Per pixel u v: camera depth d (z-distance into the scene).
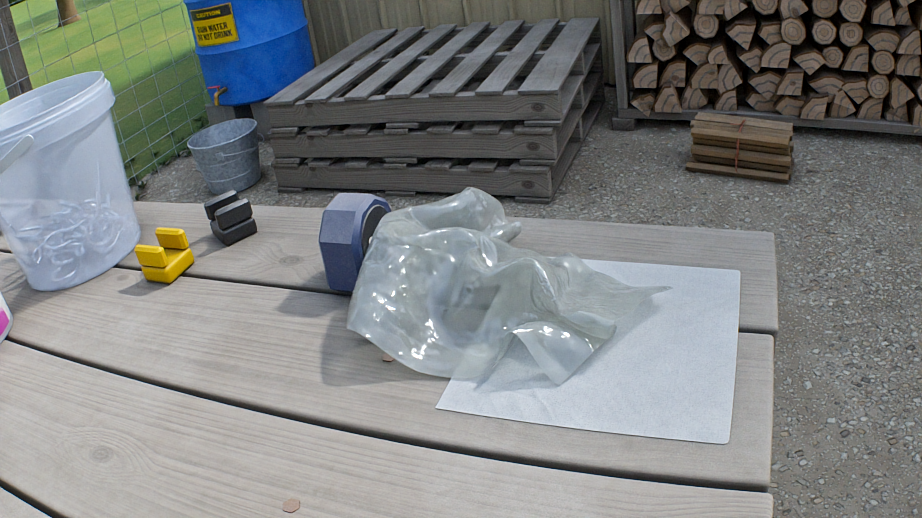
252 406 0.490
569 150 2.604
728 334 0.474
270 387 0.501
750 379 0.432
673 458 0.389
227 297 0.620
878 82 2.249
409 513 0.385
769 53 2.359
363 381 0.494
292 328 0.563
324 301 0.591
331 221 0.571
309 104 2.464
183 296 0.633
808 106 2.384
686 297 0.519
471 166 2.335
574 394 0.450
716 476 0.371
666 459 0.389
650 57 2.556
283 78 3.134
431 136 2.359
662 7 2.469
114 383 0.527
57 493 0.420
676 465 0.384
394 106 2.360
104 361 0.557
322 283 0.617
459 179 2.389
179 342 0.567
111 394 0.514
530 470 0.400
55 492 0.421
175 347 0.562
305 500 0.402
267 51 3.040
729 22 2.452
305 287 0.619
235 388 0.505
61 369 0.553
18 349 0.591
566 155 2.569
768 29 2.319
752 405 0.412
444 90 2.277
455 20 3.319
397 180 2.487
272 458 0.437
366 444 0.438
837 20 2.255
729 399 0.420
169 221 0.788
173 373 0.530
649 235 0.606
